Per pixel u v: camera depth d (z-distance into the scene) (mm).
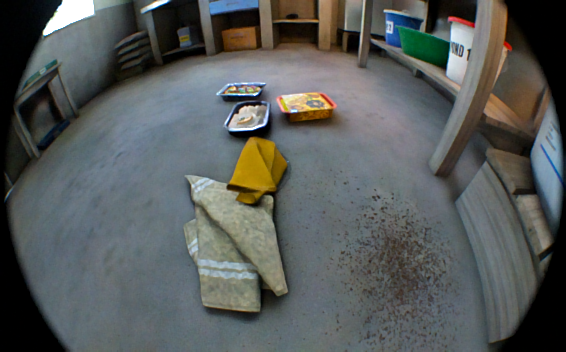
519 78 325
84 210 412
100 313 221
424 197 424
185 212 421
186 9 1838
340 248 352
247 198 397
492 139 590
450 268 286
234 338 240
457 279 265
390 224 380
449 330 196
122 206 430
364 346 219
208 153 573
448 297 245
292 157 545
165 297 280
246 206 385
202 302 281
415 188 446
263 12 1521
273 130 647
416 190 441
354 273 315
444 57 595
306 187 465
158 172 522
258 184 457
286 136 619
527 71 258
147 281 297
